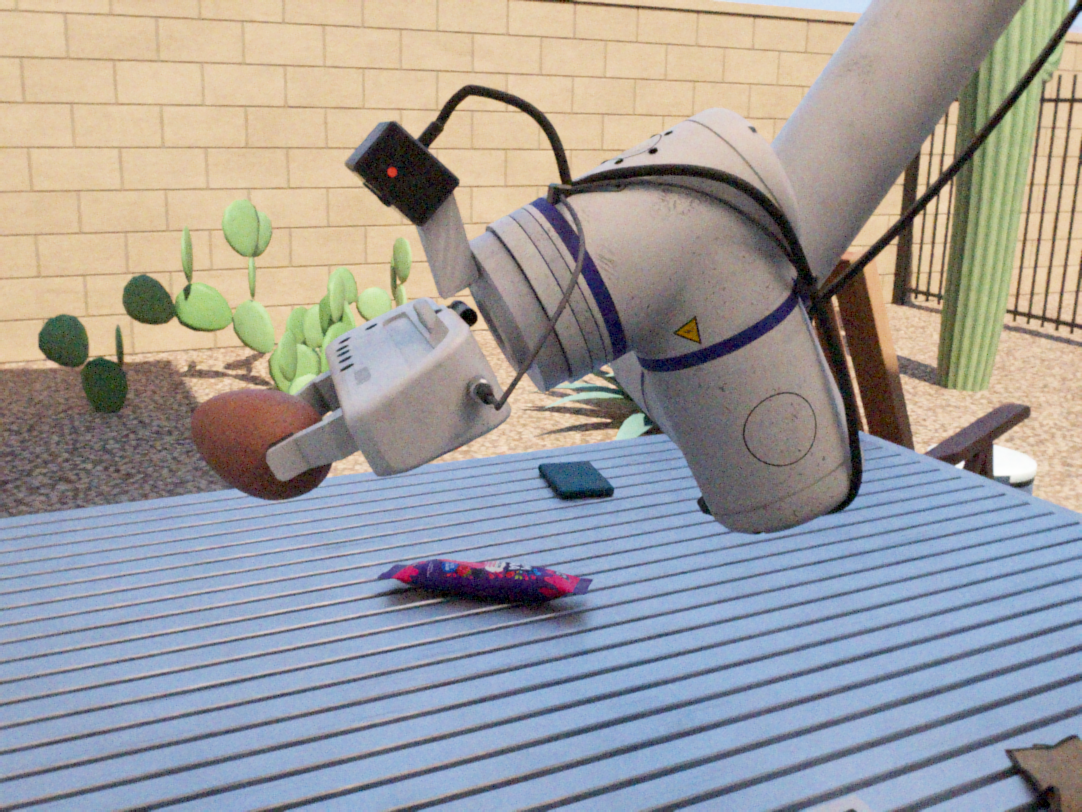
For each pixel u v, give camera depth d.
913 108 0.719
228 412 0.577
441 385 0.515
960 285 5.073
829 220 0.729
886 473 1.458
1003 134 4.806
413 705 0.862
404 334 0.622
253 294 4.705
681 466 1.471
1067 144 6.251
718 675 0.920
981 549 1.204
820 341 1.913
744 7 6.540
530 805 0.740
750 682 0.910
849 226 0.738
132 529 1.202
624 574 1.118
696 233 0.578
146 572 1.100
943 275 7.209
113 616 0.997
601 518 1.272
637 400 0.765
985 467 2.104
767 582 1.107
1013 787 0.770
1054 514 1.318
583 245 0.529
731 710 0.865
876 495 1.371
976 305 5.060
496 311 0.583
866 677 0.921
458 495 1.336
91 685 0.879
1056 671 0.936
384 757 0.791
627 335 0.593
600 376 4.398
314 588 1.069
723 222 0.580
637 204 0.576
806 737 0.829
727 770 0.785
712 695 0.892
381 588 1.071
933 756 0.809
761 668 0.933
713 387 0.608
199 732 0.816
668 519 1.273
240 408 0.577
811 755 0.806
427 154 0.551
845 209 0.730
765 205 0.576
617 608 1.041
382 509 1.285
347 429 0.551
